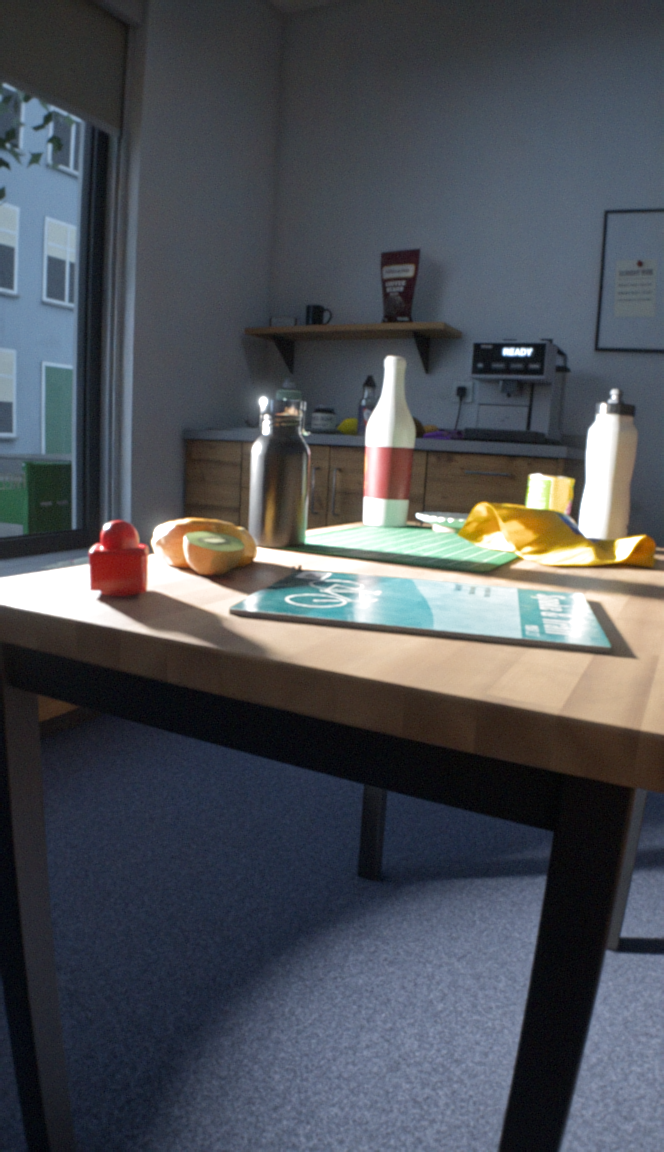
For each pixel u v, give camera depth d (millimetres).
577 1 2507
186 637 493
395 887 1493
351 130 3001
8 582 644
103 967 1198
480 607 616
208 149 2764
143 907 1375
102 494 2750
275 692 455
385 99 2912
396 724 421
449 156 2838
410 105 2871
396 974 1229
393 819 1781
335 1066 1020
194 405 2943
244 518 2834
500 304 2849
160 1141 872
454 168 2838
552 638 521
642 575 885
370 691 425
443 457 2442
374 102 2935
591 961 409
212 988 1170
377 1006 1149
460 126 2797
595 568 922
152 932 1303
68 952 1227
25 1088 706
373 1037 1081
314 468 2625
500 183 2768
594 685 431
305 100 3070
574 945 412
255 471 929
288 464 915
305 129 3093
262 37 2937
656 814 1849
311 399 3288
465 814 1822
